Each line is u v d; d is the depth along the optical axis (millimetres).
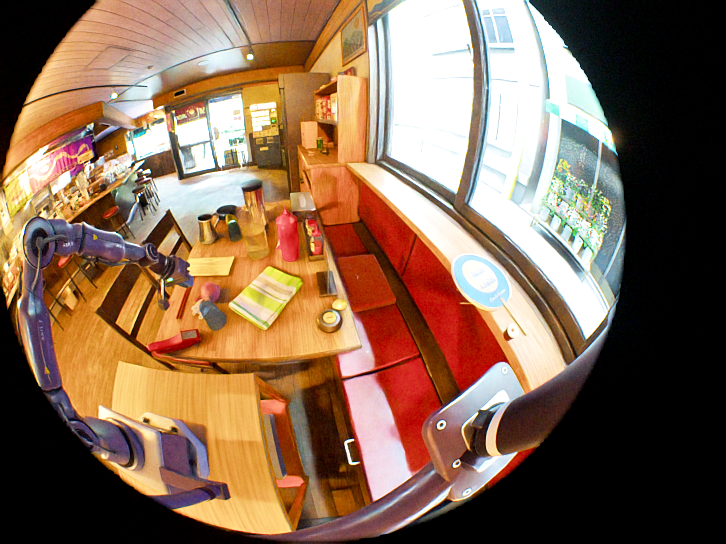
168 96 3055
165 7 394
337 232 1409
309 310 587
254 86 3709
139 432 95
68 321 740
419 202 717
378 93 944
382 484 178
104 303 436
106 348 773
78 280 1264
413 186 838
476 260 412
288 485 279
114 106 1931
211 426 250
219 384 357
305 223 989
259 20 1161
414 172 872
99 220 1748
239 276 717
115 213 1784
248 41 1685
